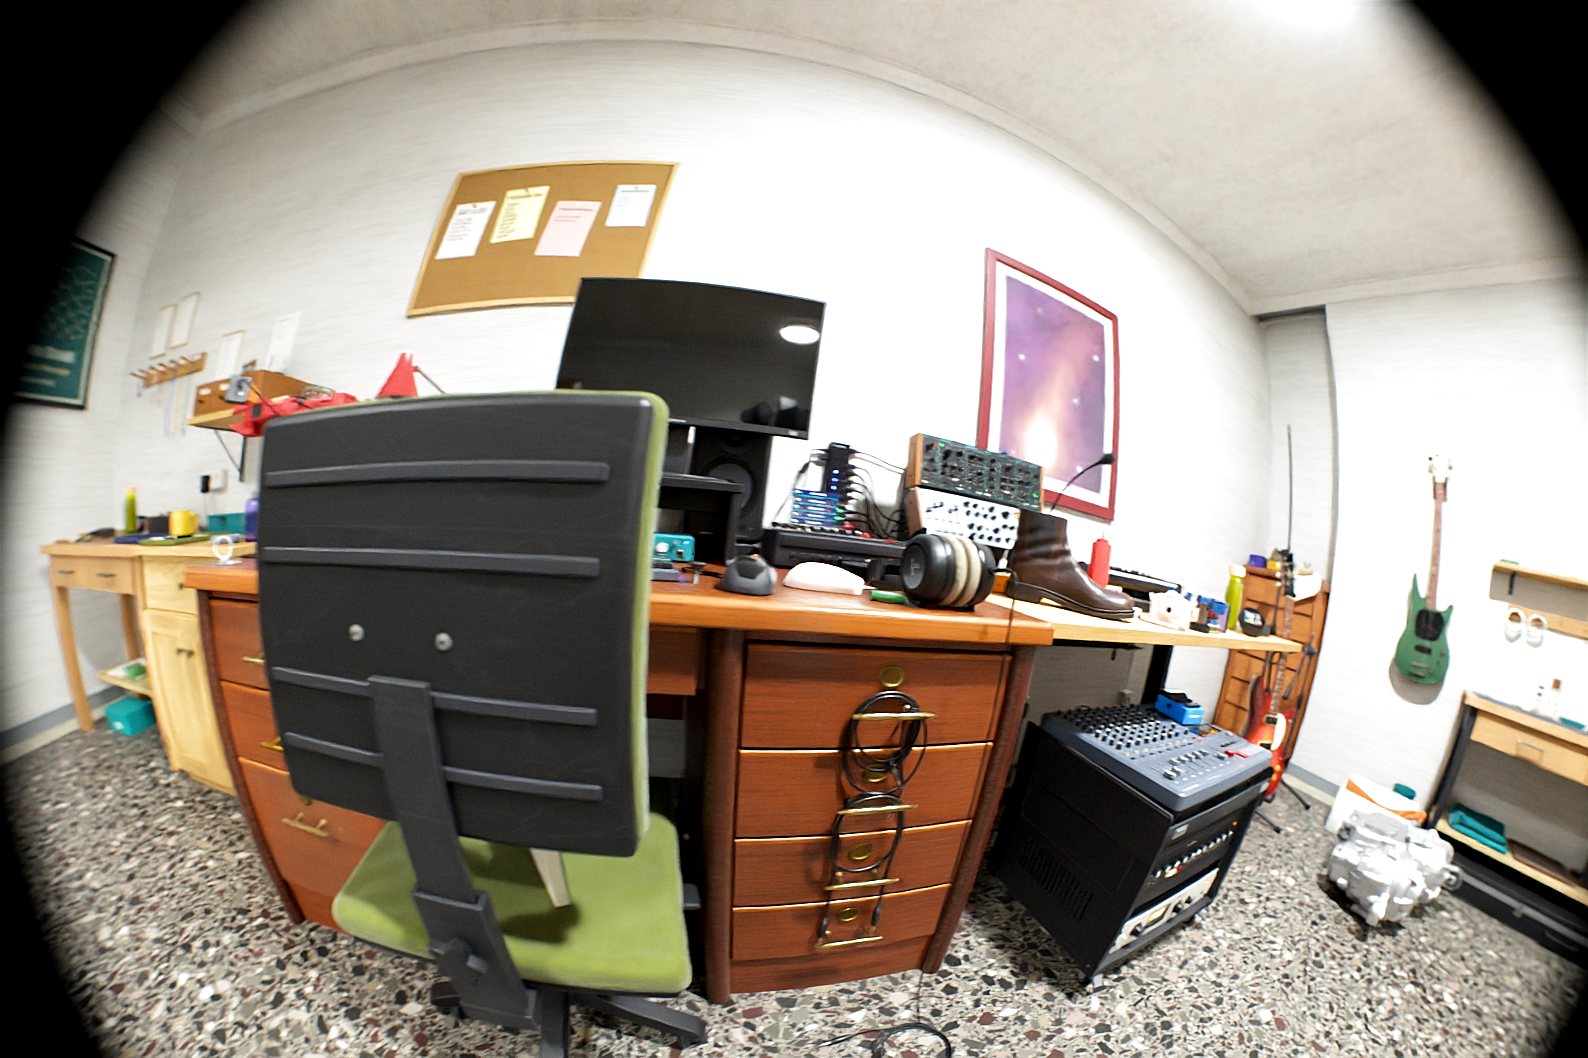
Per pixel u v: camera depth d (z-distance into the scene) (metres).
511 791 0.310
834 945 0.735
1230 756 0.808
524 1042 0.502
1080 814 0.866
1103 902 0.761
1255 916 0.852
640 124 0.956
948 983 0.831
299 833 0.447
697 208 1.110
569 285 1.060
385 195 0.717
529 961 0.356
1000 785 0.775
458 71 0.613
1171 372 1.723
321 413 0.206
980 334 1.440
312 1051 0.240
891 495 1.470
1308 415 1.782
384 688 0.256
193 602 0.478
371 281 0.813
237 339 0.605
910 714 0.673
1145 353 1.658
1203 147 0.908
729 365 0.917
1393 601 1.214
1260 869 1.064
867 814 0.729
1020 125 1.236
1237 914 0.886
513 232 0.947
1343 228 0.796
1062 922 0.852
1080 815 0.879
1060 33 0.664
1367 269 0.892
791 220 1.197
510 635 0.293
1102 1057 0.566
